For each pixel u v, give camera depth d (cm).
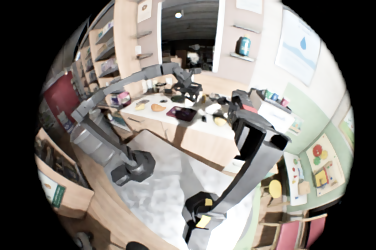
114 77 89.3
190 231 25.1
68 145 108.9
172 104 70.8
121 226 53.4
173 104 70.8
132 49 50.6
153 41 49.5
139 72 18.1
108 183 90.2
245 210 31.3
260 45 33.0
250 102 24.8
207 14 24.4
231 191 13.7
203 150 70.4
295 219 33.8
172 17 28.9
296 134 61.3
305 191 36.9
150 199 34.3
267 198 88.3
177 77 27.5
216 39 40.8
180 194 37.9
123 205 75.6
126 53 47.8
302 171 62.8
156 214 29.7
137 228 59.0
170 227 26.2
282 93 51.3
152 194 36.2
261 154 9.5
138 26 33.6
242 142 11.8
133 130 89.3
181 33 41.6
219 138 55.0
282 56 29.0
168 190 38.7
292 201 42.8
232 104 42.0
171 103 72.0
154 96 83.1
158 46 52.9
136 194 34.6
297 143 73.9
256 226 62.5
